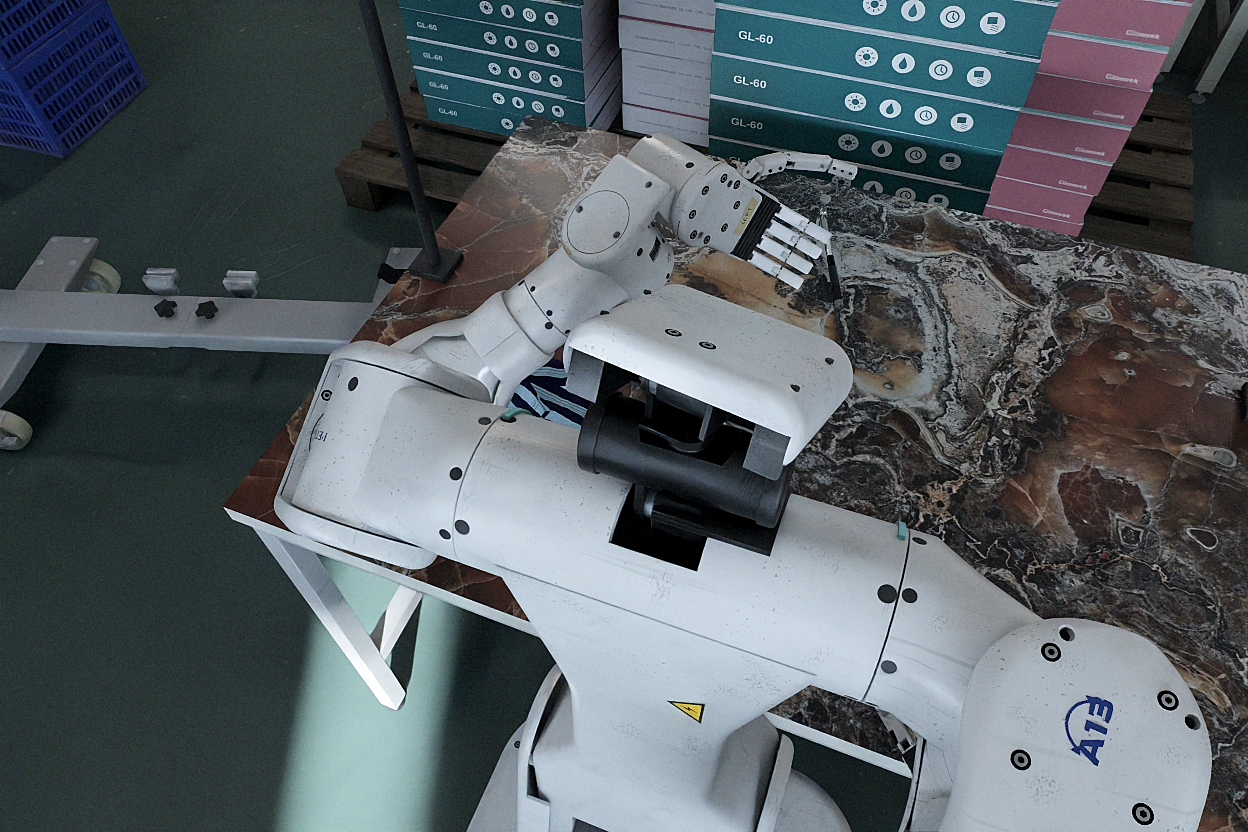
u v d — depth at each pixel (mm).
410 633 1758
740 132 1639
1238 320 1218
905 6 1360
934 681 446
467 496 510
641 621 504
